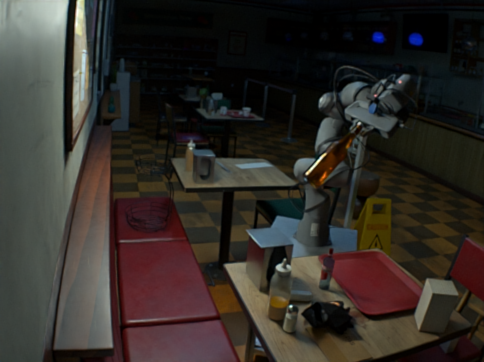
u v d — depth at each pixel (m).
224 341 1.429
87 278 0.864
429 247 3.410
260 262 1.264
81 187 1.413
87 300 0.785
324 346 1.032
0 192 0.410
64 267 0.892
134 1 11.143
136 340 1.369
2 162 0.420
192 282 1.797
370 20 10.276
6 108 0.429
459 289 2.718
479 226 3.996
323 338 1.066
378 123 1.256
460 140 5.126
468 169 4.996
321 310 1.109
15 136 0.483
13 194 0.473
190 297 1.682
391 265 1.492
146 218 2.382
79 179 1.436
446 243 3.515
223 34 12.404
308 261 1.506
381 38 7.199
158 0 11.371
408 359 1.362
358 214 3.866
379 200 2.734
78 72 1.176
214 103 4.709
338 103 1.732
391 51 9.405
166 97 11.856
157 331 1.437
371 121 1.273
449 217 4.196
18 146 0.502
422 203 4.581
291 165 5.643
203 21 12.042
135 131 6.885
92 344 0.659
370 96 1.245
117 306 1.465
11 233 0.453
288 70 11.310
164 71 12.197
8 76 0.426
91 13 1.501
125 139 6.253
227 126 4.825
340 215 3.991
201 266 2.807
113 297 1.301
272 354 0.994
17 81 0.475
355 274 1.429
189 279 1.819
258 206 2.844
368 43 10.447
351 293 1.304
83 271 0.889
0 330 0.354
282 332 1.088
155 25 11.618
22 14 0.453
